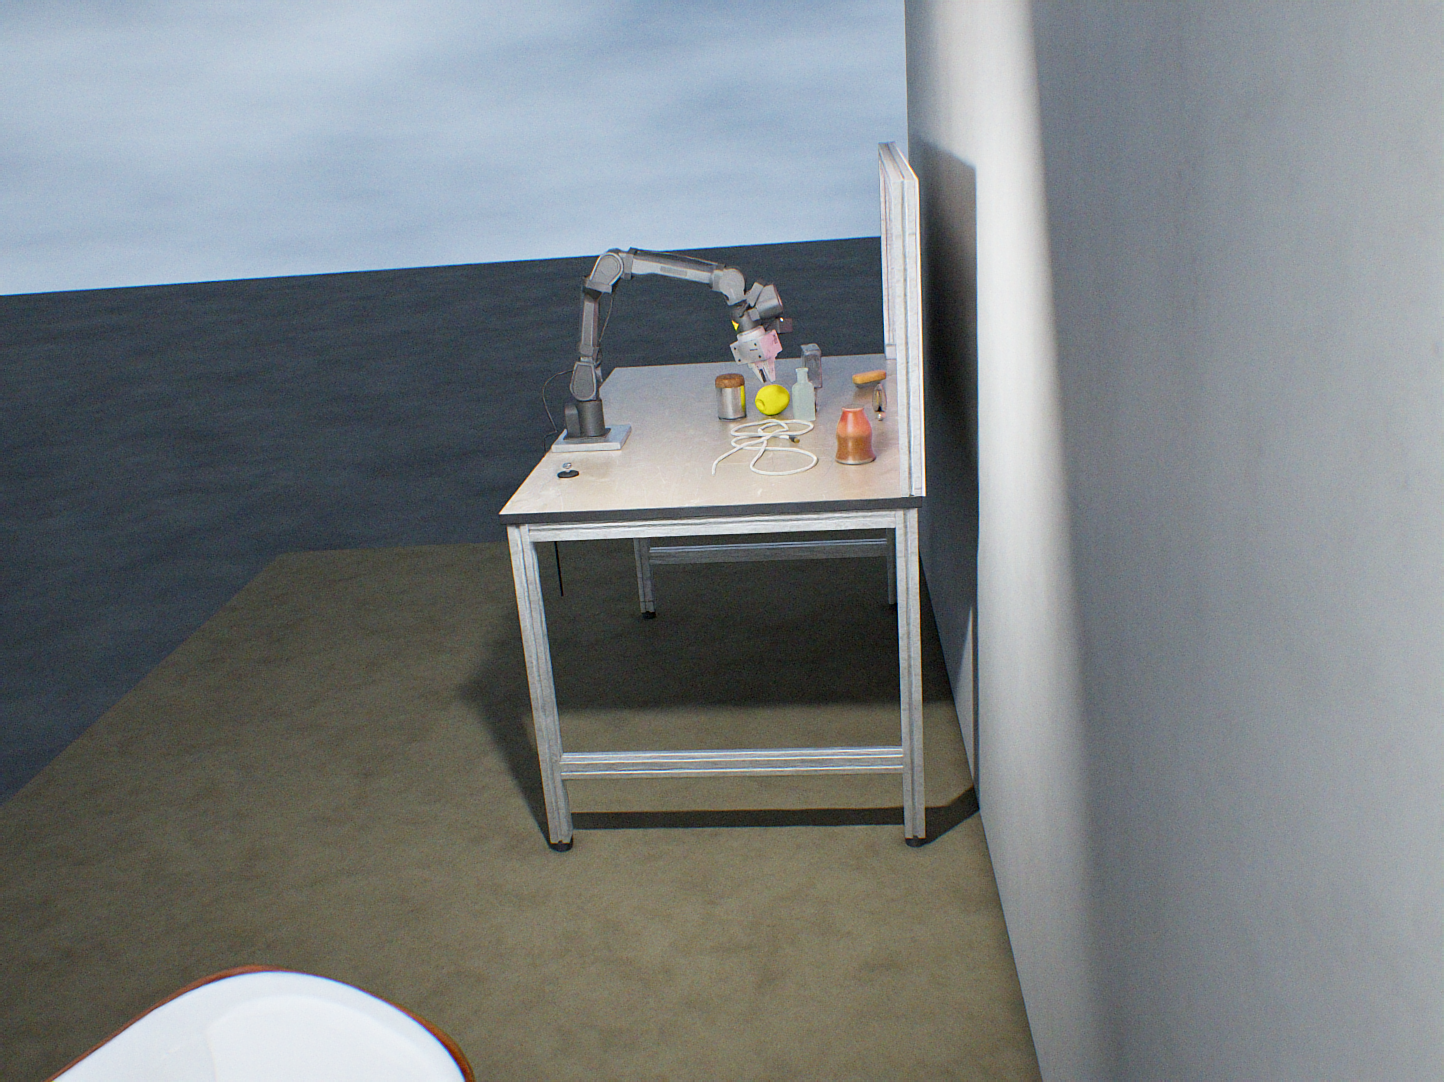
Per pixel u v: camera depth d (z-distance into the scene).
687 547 3.988
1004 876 2.475
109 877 2.873
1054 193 1.611
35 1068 2.302
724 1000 2.339
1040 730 1.938
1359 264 0.713
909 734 2.664
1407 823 0.687
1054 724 1.808
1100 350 1.389
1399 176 0.659
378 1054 1.117
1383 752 0.713
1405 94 0.648
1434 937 0.662
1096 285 1.393
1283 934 0.893
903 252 2.330
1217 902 1.049
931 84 3.167
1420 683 0.663
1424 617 0.655
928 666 3.582
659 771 2.747
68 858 2.961
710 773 2.737
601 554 4.647
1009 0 1.891
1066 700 1.703
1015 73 1.869
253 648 4.057
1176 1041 1.206
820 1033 2.241
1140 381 1.220
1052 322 1.669
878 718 3.316
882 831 2.822
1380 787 0.719
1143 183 1.173
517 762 3.235
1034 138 1.736
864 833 2.820
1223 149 0.939
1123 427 1.299
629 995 2.371
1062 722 1.742
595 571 4.487
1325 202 0.756
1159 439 1.161
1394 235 0.668
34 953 2.627
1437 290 0.624
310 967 2.518
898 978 2.362
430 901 2.697
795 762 2.710
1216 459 0.993
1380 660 0.711
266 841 2.968
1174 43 1.052
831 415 3.114
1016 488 2.064
